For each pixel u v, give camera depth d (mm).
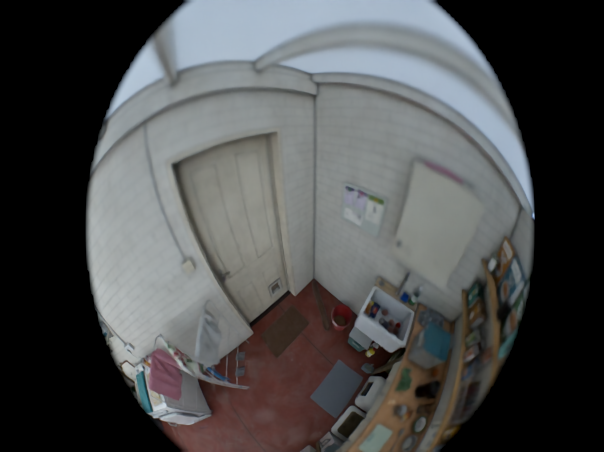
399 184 871
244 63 531
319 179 1460
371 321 977
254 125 810
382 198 1010
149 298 454
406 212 688
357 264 1490
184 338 756
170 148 436
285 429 680
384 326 1063
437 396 281
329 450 347
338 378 1181
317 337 1616
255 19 165
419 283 958
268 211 1379
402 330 951
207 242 961
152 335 433
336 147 1156
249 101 702
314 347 1512
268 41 347
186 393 472
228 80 506
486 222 363
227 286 1248
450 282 698
